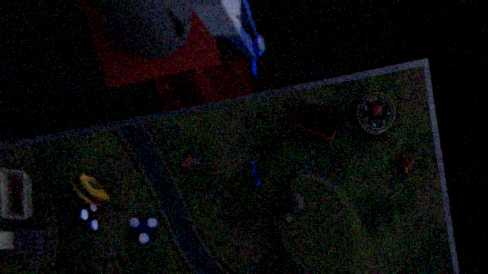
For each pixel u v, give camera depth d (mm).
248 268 881
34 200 835
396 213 882
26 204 804
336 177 863
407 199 879
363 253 863
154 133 829
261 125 839
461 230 1810
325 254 842
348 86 838
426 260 901
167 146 834
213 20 430
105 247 857
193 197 853
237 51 1647
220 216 862
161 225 857
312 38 1657
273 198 859
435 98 1719
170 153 837
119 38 873
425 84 846
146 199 847
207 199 855
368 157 861
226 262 877
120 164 834
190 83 1169
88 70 1626
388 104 832
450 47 1693
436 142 863
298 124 813
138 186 843
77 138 822
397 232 888
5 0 1577
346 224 836
